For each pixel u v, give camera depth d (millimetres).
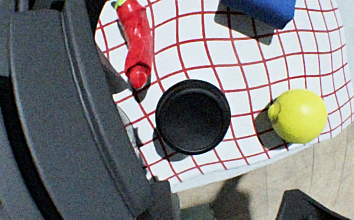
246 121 272
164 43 245
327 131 275
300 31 233
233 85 258
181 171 293
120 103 267
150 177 297
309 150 1244
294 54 243
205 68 253
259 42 241
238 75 255
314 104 198
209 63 251
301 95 207
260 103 264
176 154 286
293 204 103
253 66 251
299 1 219
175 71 255
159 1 229
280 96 229
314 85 255
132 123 274
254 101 264
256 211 1397
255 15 202
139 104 267
